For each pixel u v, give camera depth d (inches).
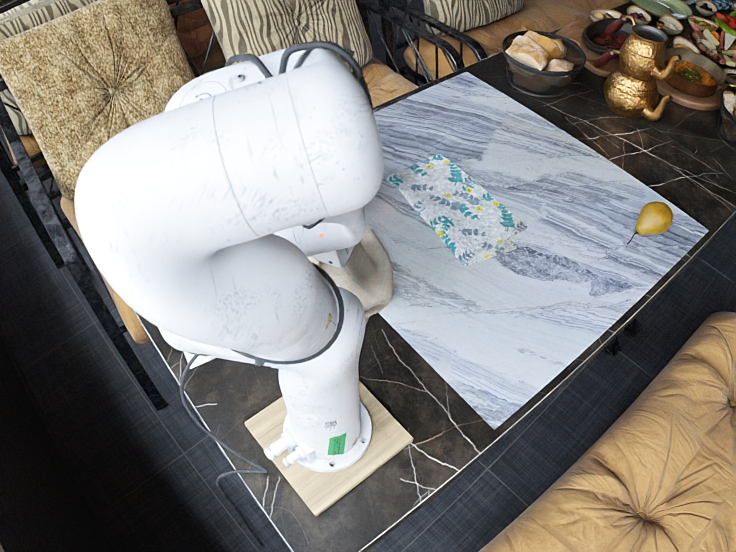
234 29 62.10
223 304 12.75
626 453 40.65
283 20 64.67
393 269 39.38
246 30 62.50
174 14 62.27
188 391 33.55
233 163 10.89
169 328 12.44
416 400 33.12
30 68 50.37
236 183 11.02
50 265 78.47
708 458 40.05
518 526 39.03
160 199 10.98
